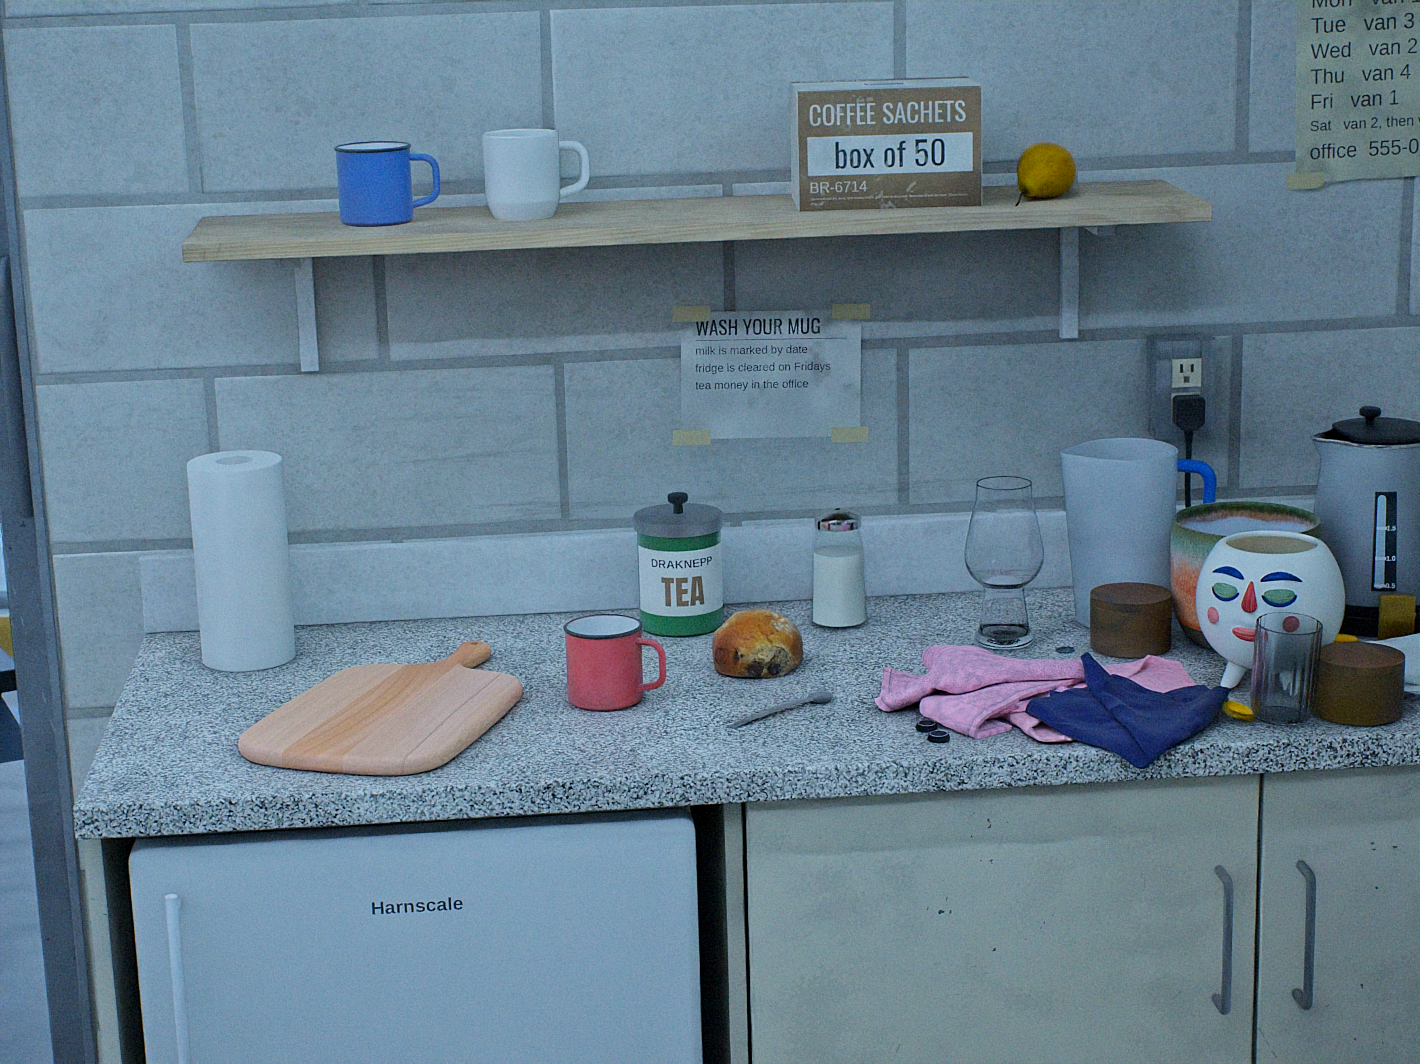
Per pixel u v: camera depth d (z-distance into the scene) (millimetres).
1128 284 3089
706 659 2912
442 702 2728
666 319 3052
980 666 2697
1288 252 3096
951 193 2866
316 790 2538
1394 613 2881
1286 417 3145
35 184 2952
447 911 2579
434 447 3065
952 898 2633
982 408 3110
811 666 2876
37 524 3042
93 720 3111
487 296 3026
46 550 3051
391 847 2559
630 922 2598
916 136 2849
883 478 3121
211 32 2926
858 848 2611
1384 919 2680
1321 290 3111
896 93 2837
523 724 2712
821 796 2572
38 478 3029
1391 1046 2716
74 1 2905
